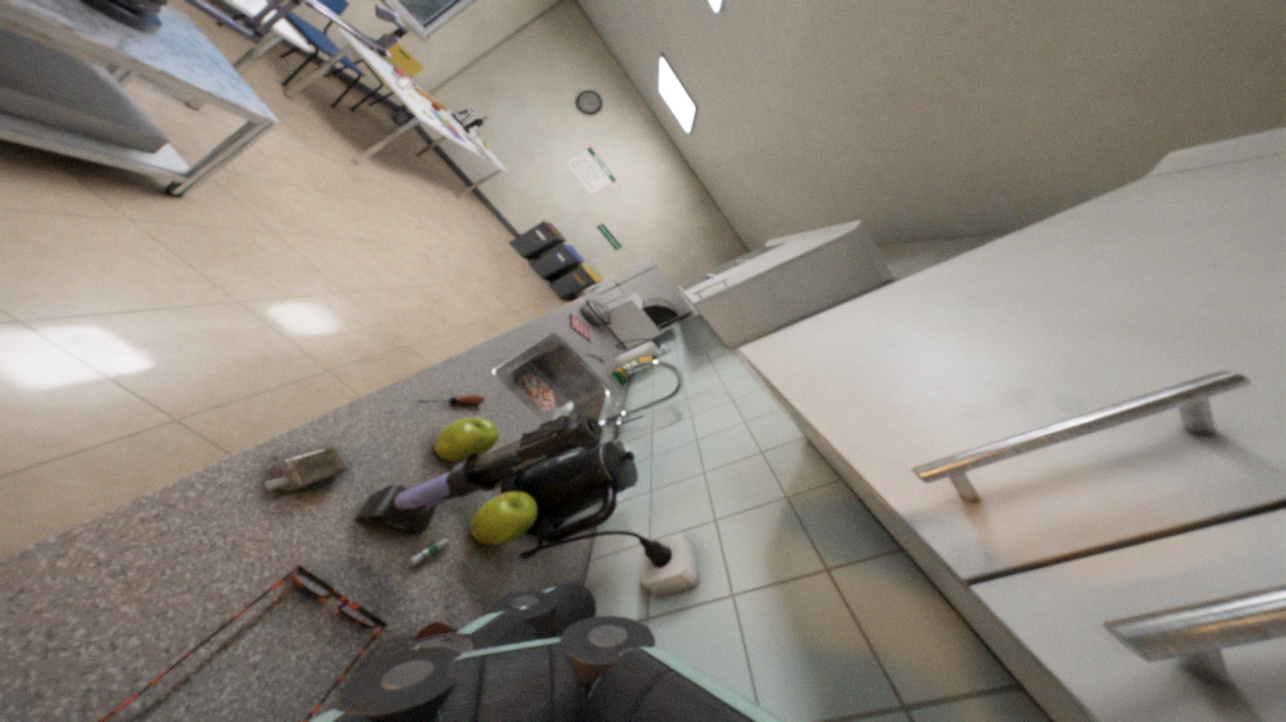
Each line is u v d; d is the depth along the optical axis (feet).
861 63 4.349
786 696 1.185
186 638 0.889
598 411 4.001
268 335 4.138
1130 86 2.582
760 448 2.499
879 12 3.747
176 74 3.216
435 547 1.492
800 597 1.455
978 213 4.386
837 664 1.201
